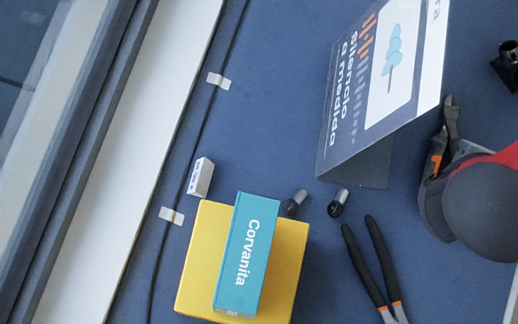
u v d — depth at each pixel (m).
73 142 1.091
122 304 1.119
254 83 1.205
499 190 0.667
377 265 1.148
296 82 1.208
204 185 1.150
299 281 1.138
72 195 1.082
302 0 1.240
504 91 1.220
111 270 1.110
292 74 1.211
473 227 0.676
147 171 1.145
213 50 1.214
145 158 1.150
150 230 1.145
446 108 1.198
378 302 1.122
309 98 1.203
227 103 1.195
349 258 1.149
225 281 0.871
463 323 1.134
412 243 1.158
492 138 1.201
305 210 1.162
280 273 1.040
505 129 1.206
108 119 1.136
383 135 0.912
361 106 1.013
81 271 1.108
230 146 1.180
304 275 1.140
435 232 0.799
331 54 1.221
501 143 1.200
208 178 1.159
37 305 1.088
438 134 1.180
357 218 1.163
